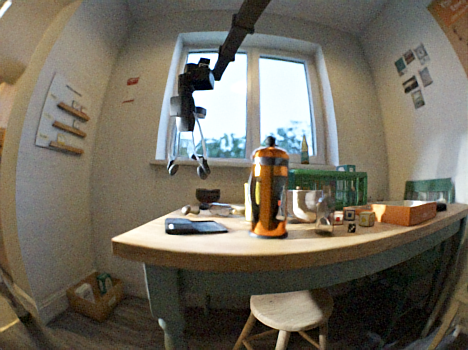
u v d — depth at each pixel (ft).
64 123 2.310
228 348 1.953
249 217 1.494
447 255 1.459
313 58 4.450
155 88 3.576
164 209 3.359
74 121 2.577
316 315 1.242
